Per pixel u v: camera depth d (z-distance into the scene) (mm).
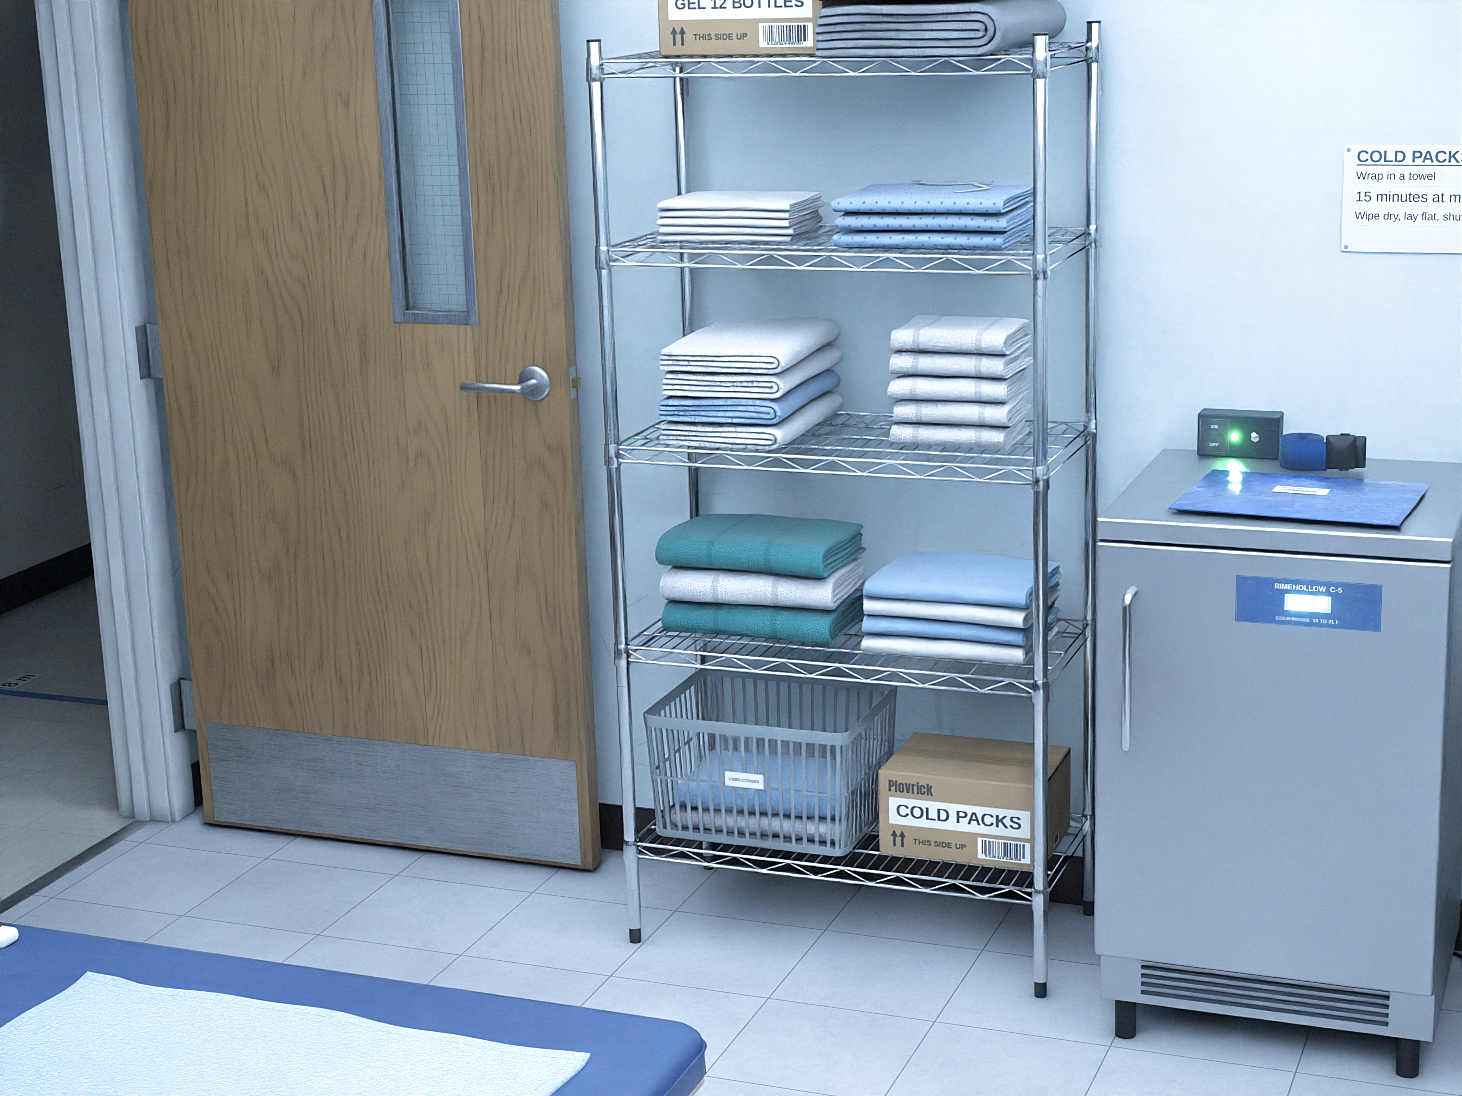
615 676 4802
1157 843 3842
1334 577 3629
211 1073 2652
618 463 4213
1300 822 3745
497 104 4429
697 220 4148
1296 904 3781
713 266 4059
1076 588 4398
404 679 4822
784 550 4238
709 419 4155
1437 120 3962
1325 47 3999
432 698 4809
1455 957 4272
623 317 4598
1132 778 3830
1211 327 4186
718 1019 4130
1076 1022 4073
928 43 3821
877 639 4202
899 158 4317
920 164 4306
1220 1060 3922
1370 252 4055
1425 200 3998
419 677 4808
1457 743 3896
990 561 4269
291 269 4680
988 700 4517
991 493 4412
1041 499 3939
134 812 5164
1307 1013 3867
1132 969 3967
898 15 3831
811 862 4737
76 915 4664
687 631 4354
